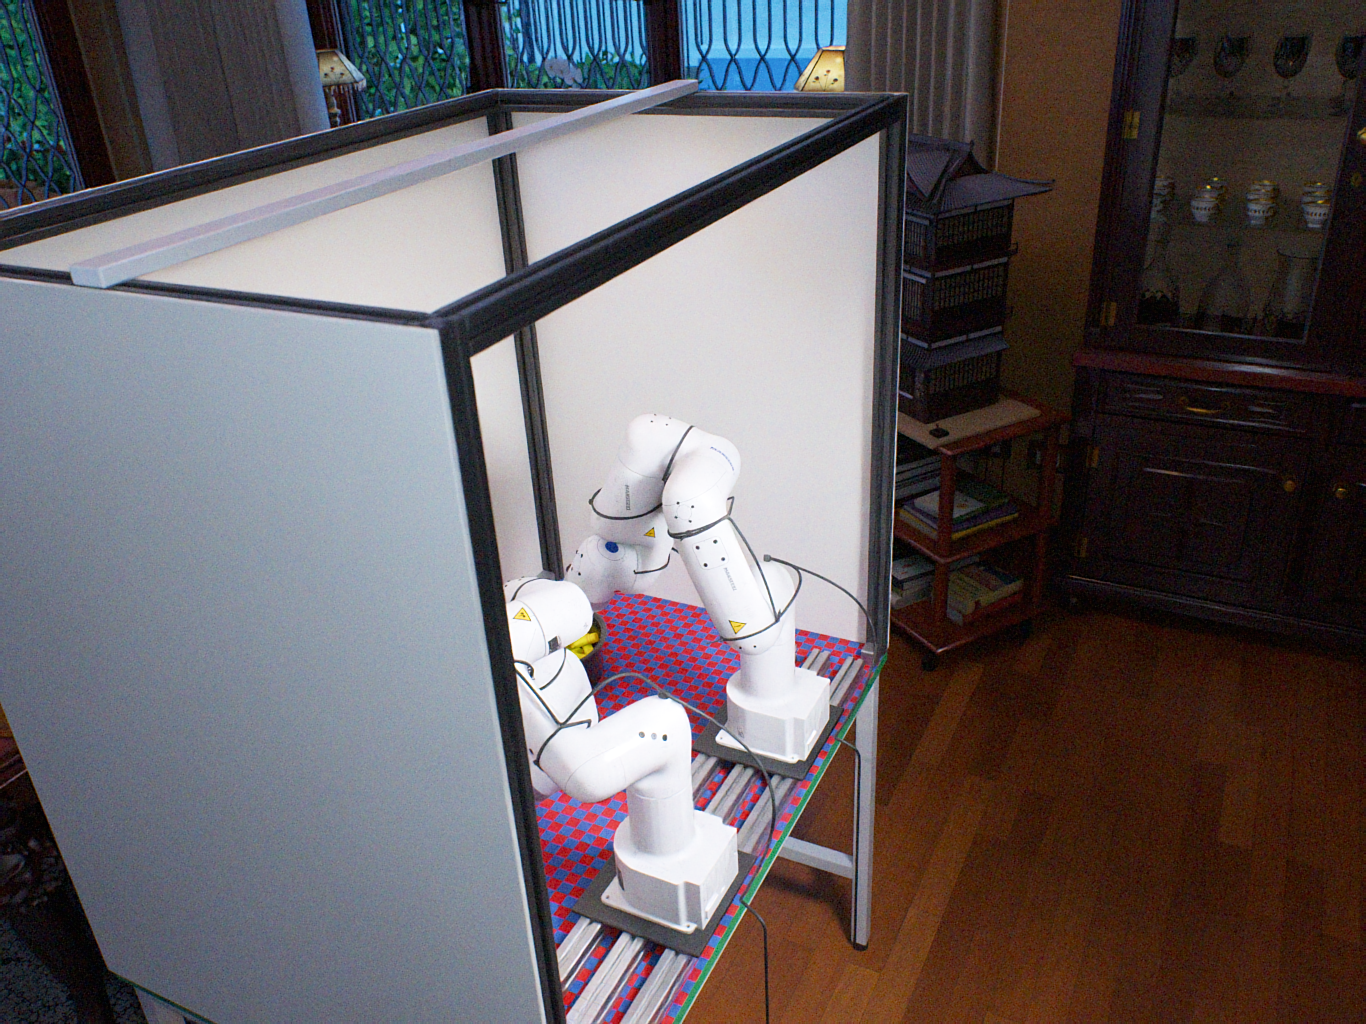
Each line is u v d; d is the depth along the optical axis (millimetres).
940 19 3027
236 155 1383
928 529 2963
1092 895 2342
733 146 1683
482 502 803
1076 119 3069
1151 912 2295
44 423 963
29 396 956
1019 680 3002
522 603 1390
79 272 864
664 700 1332
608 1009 1321
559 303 849
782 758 1650
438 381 738
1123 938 2241
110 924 1358
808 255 1704
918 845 2494
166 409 879
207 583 956
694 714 1819
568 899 1486
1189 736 2766
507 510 2061
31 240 1149
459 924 1008
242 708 1016
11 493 1036
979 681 3008
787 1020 2117
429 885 1002
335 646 913
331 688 940
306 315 770
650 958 1394
